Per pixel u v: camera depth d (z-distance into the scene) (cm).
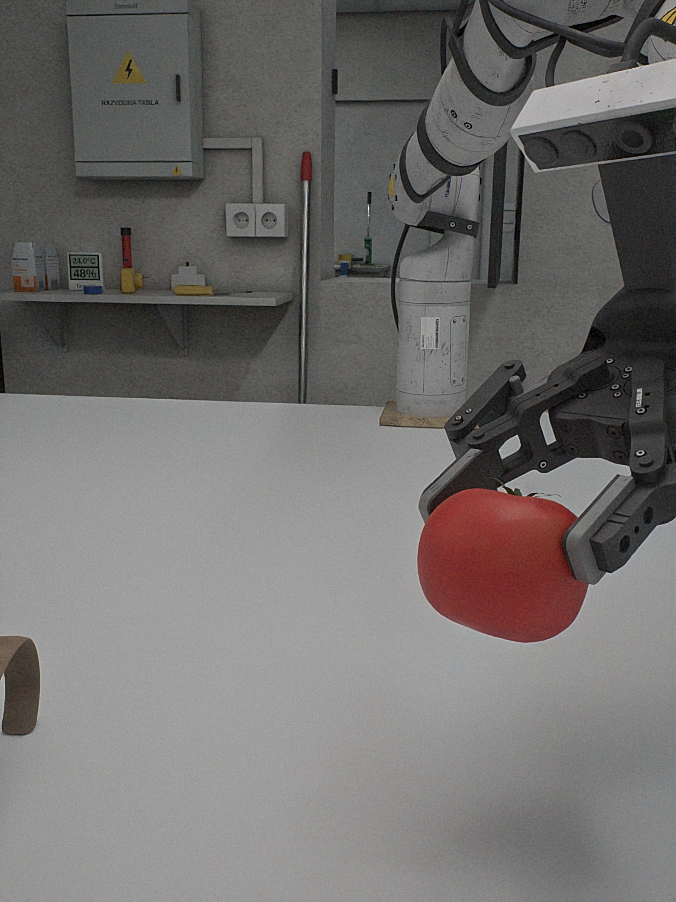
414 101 626.2
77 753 39.6
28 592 57.6
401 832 34.5
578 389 36.6
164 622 53.3
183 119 207.4
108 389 237.6
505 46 70.9
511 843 34.0
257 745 40.4
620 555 29.6
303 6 208.1
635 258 36.3
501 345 220.9
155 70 205.6
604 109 32.8
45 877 31.9
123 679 46.3
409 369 110.9
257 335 228.6
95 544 66.8
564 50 202.9
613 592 58.6
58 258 230.8
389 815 35.6
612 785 37.7
